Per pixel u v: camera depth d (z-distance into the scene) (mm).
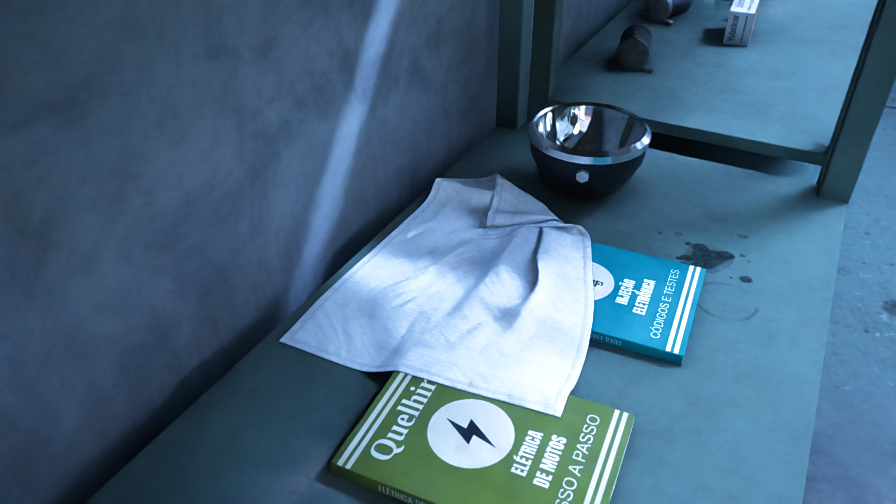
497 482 591
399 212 1073
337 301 810
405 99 996
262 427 662
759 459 627
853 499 821
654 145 1550
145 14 582
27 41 502
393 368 701
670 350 721
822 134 1145
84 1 532
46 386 595
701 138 1173
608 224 936
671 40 1515
